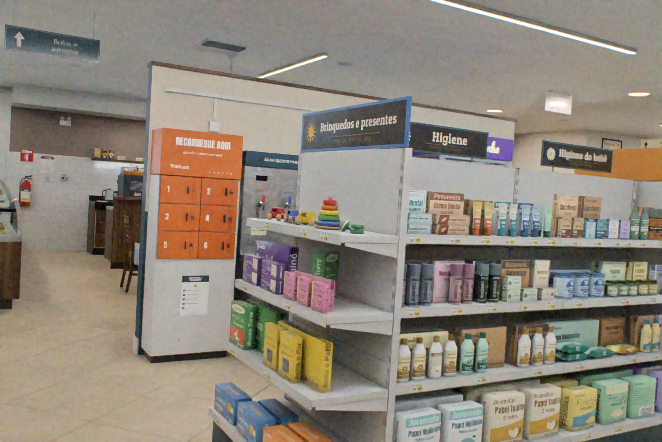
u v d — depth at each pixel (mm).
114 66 7754
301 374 2442
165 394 3874
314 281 2347
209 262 4655
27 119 10508
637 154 3776
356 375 2561
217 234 4655
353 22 5079
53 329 5325
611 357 3156
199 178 4556
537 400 2814
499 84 7332
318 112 2982
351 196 2686
